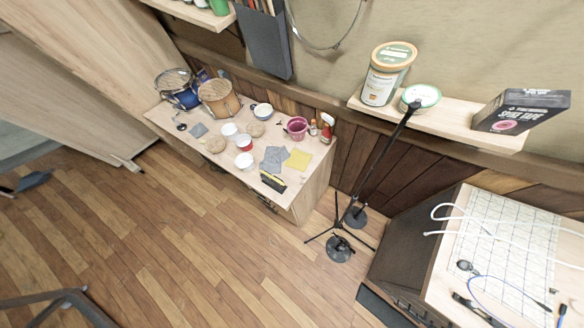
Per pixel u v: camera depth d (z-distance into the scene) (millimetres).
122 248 1831
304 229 1703
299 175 1068
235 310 1472
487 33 537
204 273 1626
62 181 2309
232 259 1651
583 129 602
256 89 1332
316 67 887
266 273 1563
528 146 684
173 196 2049
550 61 531
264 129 1237
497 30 528
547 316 679
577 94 556
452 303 701
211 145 1192
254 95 1416
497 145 571
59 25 1108
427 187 1077
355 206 1735
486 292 708
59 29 1112
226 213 1874
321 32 756
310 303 1433
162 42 1414
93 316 1498
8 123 2872
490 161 730
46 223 2060
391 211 1547
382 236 1602
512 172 725
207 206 1939
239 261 1635
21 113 1594
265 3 699
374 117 859
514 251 760
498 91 608
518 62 551
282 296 1474
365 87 668
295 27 745
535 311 685
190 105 1416
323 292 1455
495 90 609
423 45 611
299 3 732
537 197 807
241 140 1225
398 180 1175
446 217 859
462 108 648
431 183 1035
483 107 597
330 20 707
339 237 1246
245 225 1788
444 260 761
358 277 1478
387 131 870
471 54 576
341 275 1495
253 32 835
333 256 1542
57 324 1616
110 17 1206
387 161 1097
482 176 844
